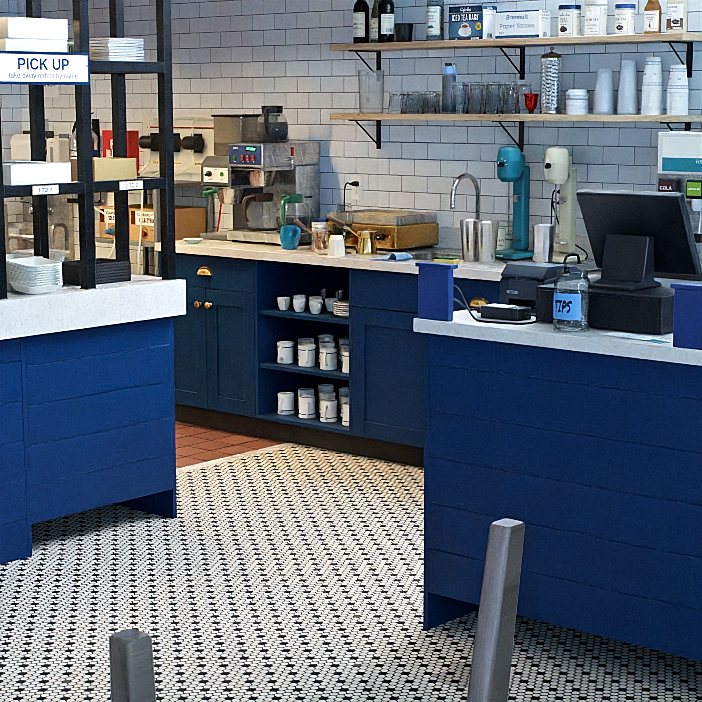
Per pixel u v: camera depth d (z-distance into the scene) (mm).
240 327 7463
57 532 5897
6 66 5258
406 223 7228
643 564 4271
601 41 6482
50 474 5610
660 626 4259
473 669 1455
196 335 7657
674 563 4207
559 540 4443
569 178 6705
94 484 5769
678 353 4089
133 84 8738
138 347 5861
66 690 4315
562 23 6685
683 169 6046
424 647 4649
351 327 6994
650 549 4251
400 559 5541
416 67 7434
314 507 6252
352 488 6557
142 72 5722
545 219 7062
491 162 7218
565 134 6939
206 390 7657
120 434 5838
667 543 4214
